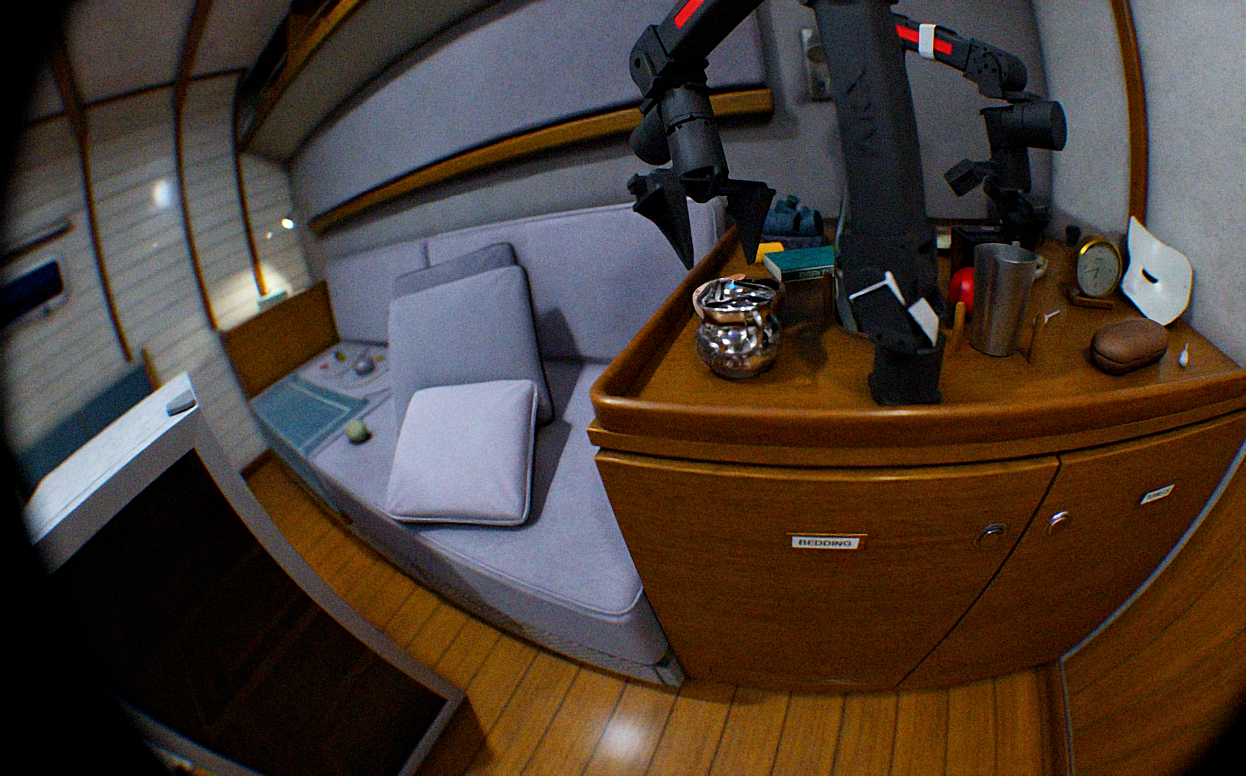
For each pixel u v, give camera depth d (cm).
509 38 87.4
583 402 92.5
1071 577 25.5
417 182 114.0
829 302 49.3
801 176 88.4
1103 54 34.3
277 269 149.8
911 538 28.8
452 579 60.2
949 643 35.3
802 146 85.6
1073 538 23.7
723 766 41.2
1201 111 15.5
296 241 161.5
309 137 126.8
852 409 27.1
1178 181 24.9
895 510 28.0
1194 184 21.2
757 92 78.7
